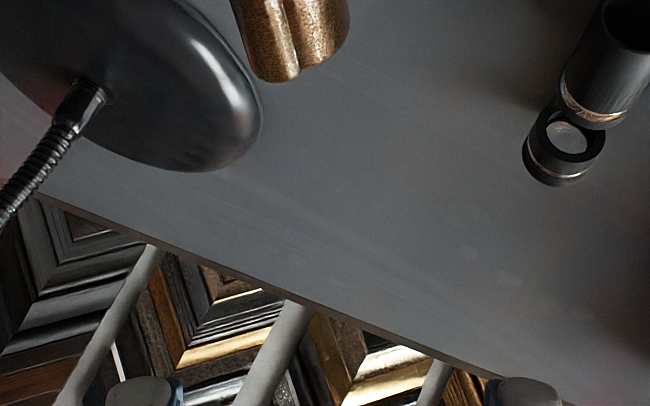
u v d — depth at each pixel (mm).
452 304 670
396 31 466
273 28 371
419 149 537
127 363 1867
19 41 573
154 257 1956
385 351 1944
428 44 464
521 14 422
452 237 598
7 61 602
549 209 531
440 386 1970
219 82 534
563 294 596
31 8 539
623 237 522
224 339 1903
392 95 508
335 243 671
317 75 522
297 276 742
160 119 576
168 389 204
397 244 635
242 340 1915
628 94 392
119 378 1847
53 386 1816
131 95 566
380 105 520
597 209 512
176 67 527
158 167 635
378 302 718
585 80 394
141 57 531
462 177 541
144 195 741
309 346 1919
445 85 483
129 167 713
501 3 422
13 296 1871
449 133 514
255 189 657
